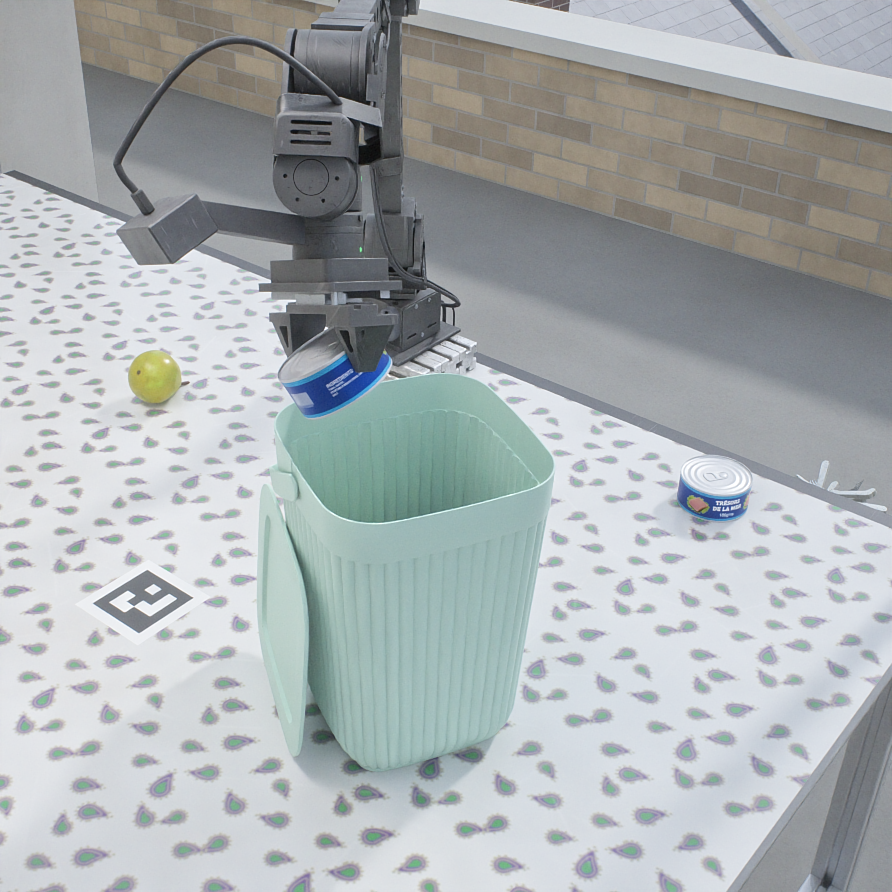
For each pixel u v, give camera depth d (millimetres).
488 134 4433
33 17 3043
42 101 3148
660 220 4148
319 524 974
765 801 1109
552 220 4223
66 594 1323
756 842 1070
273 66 4936
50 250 2065
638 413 3163
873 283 3782
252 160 4636
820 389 3293
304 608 1025
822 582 1375
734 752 1157
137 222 909
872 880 1966
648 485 1527
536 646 1274
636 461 1571
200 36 5117
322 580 1014
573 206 4335
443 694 1074
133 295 1931
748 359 3423
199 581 1347
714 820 1089
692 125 3931
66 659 1239
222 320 1867
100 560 1373
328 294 952
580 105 4151
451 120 4507
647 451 1592
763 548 1425
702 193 4010
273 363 1760
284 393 1690
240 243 3991
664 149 4028
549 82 4187
